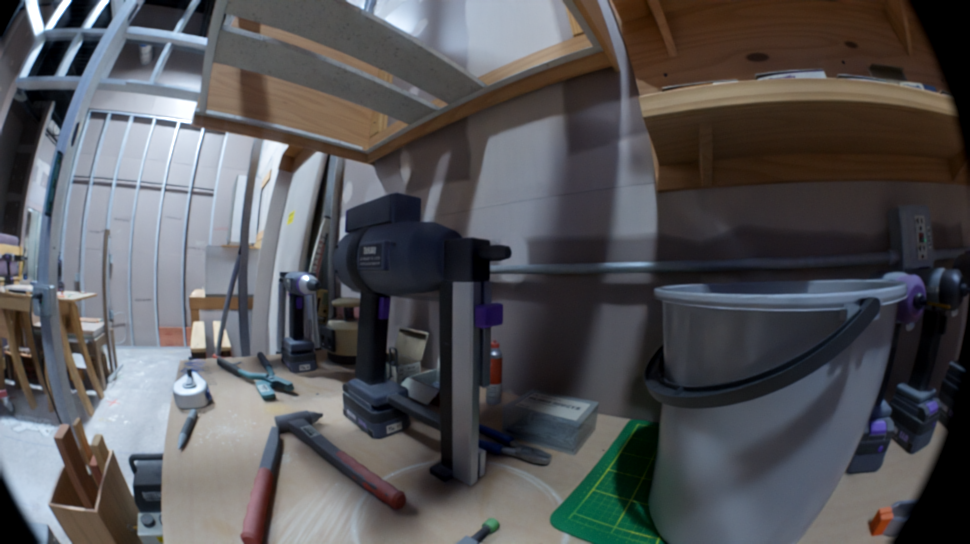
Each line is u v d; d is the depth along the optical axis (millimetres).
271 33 687
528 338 595
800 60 198
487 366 319
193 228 2824
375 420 398
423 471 324
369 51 485
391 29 430
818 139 183
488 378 320
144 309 2220
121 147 1812
